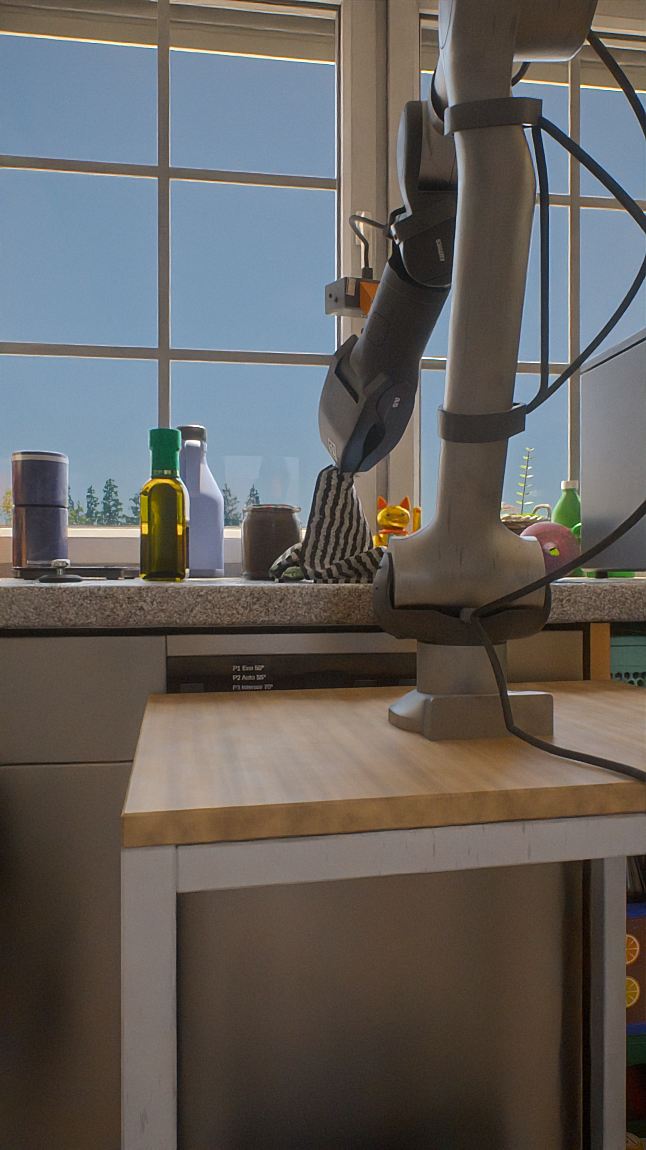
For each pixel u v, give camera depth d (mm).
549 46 382
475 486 479
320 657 730
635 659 873
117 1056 704
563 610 741
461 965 749
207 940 715
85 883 700
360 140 1506
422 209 605
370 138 1509
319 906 730
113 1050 704
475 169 405
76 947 699
